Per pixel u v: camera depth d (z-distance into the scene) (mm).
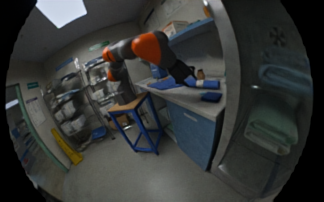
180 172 780
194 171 733
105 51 476
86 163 1015
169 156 1052
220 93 473
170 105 755
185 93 669
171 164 923
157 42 304
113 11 1045
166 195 534
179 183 646
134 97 1027
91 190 504
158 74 1579
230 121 289
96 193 483
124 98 940
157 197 523
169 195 528
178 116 701
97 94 1401
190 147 721
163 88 914
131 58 460
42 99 753
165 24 1106
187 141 731
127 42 388
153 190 617
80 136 1697
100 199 408
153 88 1086
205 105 441
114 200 451
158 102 1345
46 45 511
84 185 545
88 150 1377
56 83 959
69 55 1232
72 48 1225
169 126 1381
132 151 1279
